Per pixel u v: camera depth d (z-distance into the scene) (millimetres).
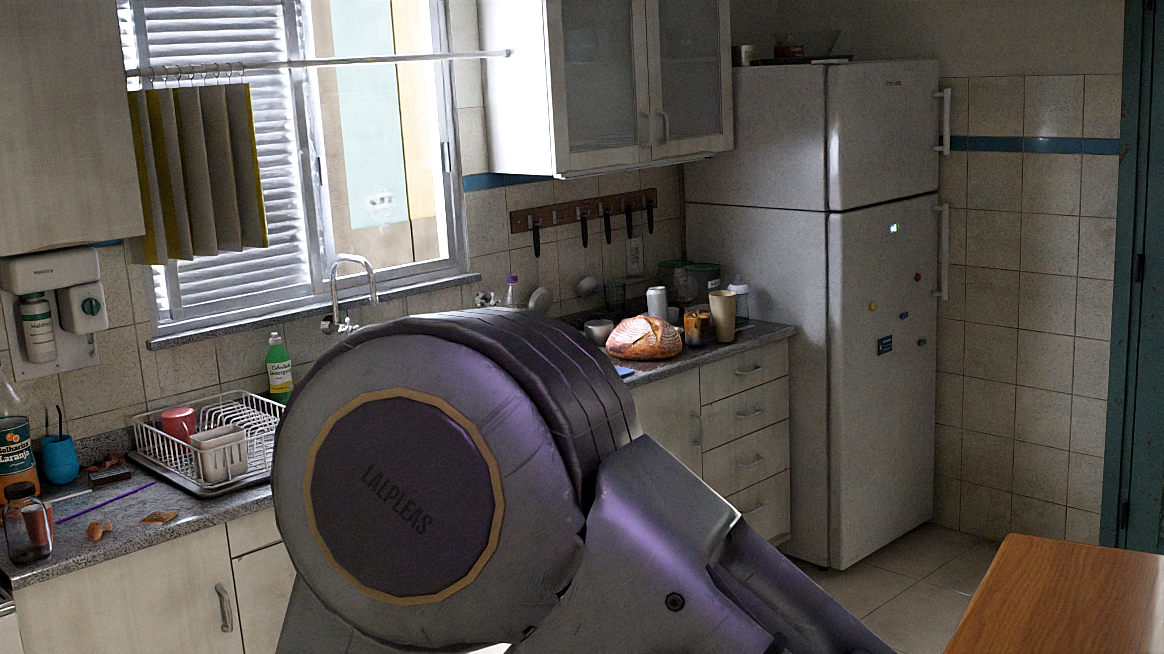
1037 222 3728
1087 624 2016
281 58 3008
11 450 2457
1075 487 3807
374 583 359
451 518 349
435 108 3333
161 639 2366
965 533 4153
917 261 3896
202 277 2933
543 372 362
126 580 2297
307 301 3110
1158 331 3509
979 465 4061
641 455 393
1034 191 3715
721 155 3853
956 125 3873
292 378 3087
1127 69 3414
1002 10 3676
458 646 368
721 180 3874
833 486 3776
